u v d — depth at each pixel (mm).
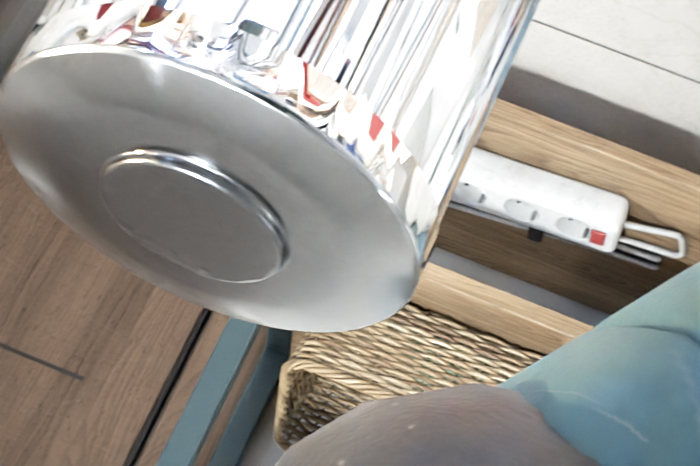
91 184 345
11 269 2300
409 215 323
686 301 89
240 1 315
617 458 82
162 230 344
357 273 336
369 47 320
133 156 329
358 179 315
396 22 324
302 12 316
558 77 2163
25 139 344
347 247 330
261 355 2227
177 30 312
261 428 2227
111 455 2198
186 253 348
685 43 2032
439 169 332
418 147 325
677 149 2185
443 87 331
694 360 85
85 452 2197
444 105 331
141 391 2238
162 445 2193
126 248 361
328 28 317
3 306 2276
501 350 1992
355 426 85
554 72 2159
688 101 2108
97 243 367
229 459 2163
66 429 2209
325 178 316
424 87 326
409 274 334
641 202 2100
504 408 84
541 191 2103
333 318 355
